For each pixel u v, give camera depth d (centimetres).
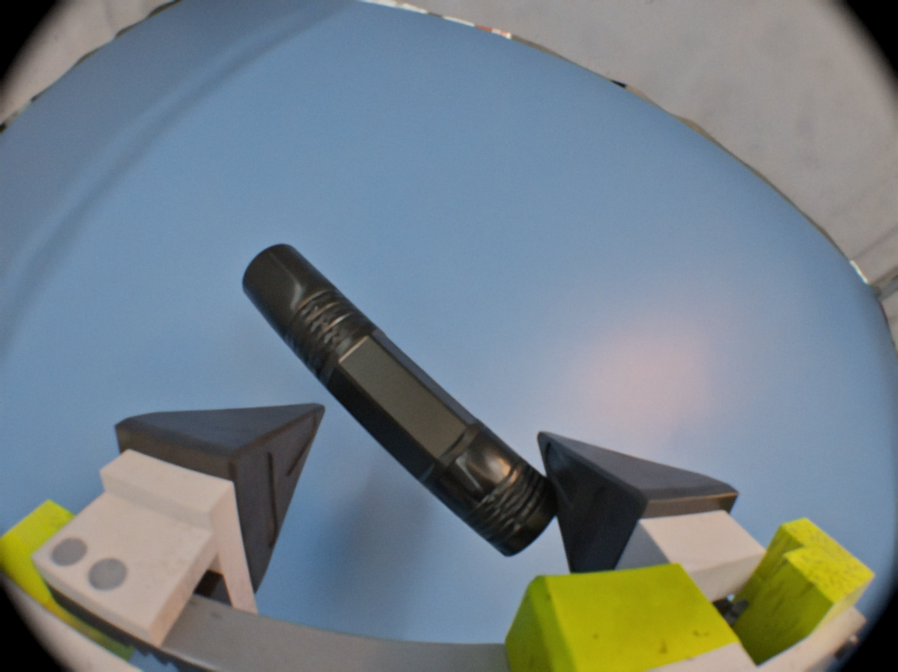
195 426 5.7
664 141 34.6
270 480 6.6
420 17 35.8
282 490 7.2
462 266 20.1
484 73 31.1
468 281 19.7
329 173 21.0
